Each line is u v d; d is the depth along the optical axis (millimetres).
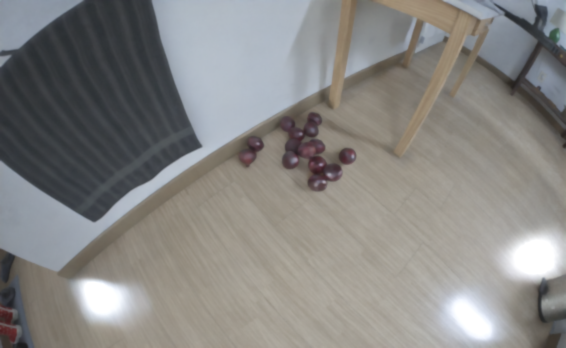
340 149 1009
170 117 625
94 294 633
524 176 919
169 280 701
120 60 398
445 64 549
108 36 331
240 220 832
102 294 640
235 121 875
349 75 1202
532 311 514
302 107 1103
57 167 413
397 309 640
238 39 615
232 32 582
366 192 889
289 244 782
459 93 1319
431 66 1510
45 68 252
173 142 705
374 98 1219
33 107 274
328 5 721
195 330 611
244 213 847
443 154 997
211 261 746
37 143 328
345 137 1048
